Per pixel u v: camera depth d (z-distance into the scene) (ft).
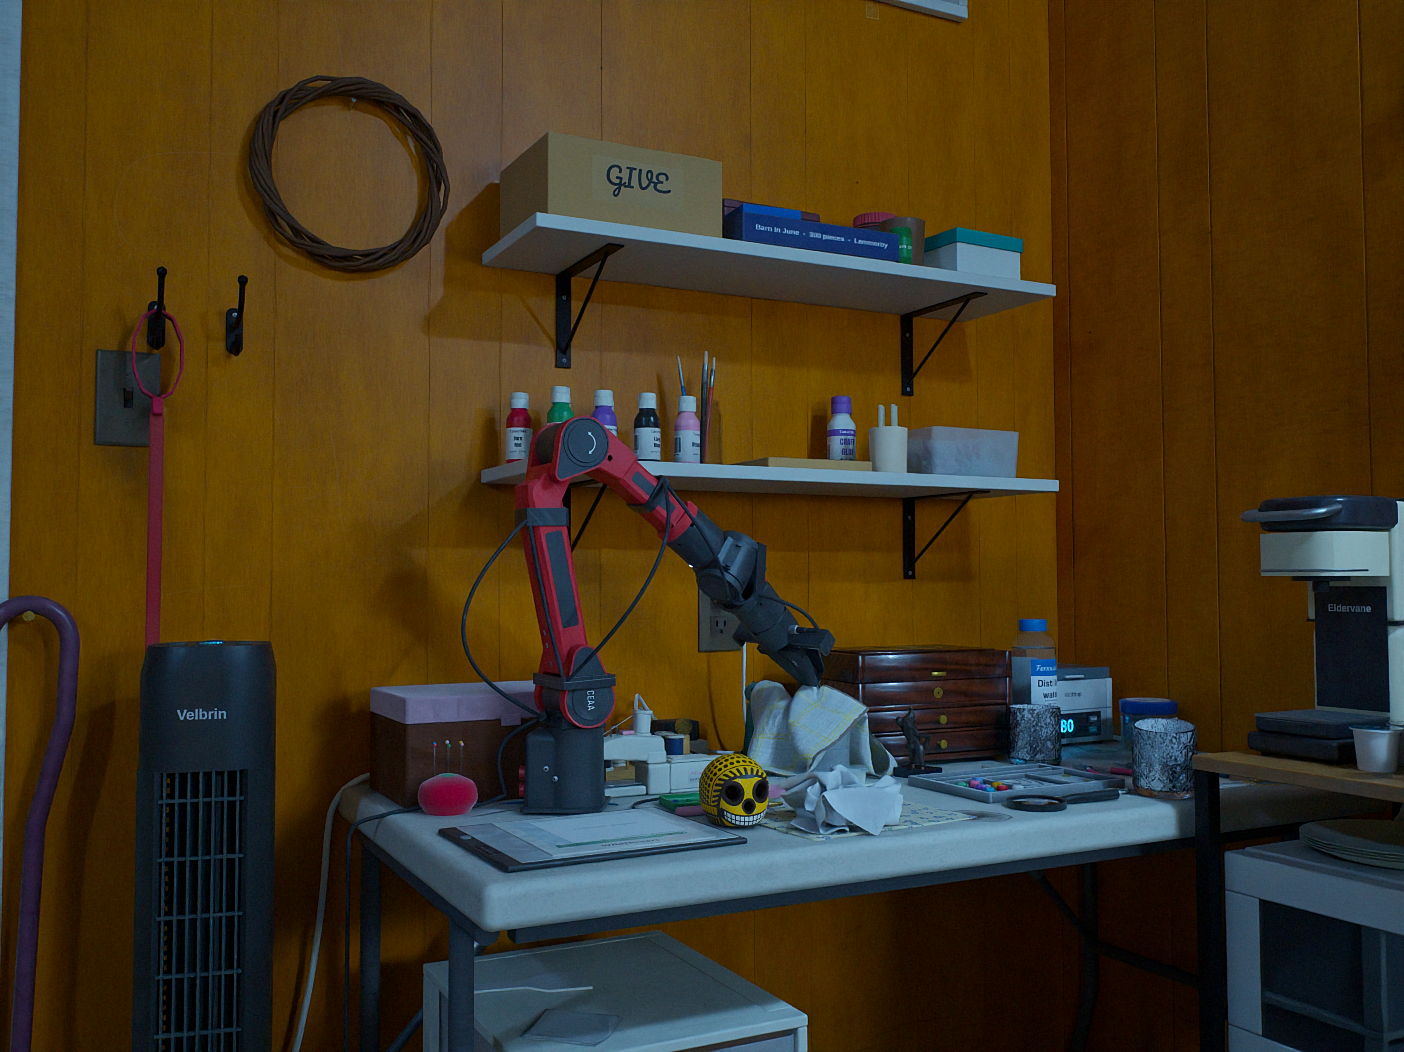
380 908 4.989
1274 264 5.916
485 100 5.698
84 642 4.854
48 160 4.867
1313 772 4.210
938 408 6.816
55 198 4.872
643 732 4.958
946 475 5.916
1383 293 5.426
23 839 4.731
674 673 6.016
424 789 4.517
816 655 5.285
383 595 5.392
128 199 4.992
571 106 5.892
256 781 4.371
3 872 4.697
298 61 5.321
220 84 5.172
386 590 5.399
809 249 5.681
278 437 5.219
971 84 7.018
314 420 5.289
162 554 4.995
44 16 4.881
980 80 7.049
